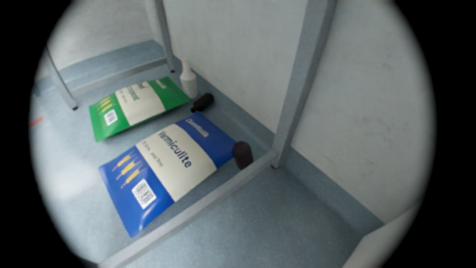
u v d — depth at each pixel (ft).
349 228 1.624
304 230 1.636
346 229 1.620
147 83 2.854
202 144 1.971
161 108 2.562
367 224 1.512
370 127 1.114
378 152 1.132
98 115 2.402
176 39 3.064
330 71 1.182
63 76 3.528
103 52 3.841
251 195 1.896
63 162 2.125
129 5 3.632
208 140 2.035
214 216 1.739
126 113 2.350
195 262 1.447
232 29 1.793
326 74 1.216
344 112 1.228
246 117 2.451
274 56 1.522
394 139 1.008
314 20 0.979
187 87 2.926
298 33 1.243
